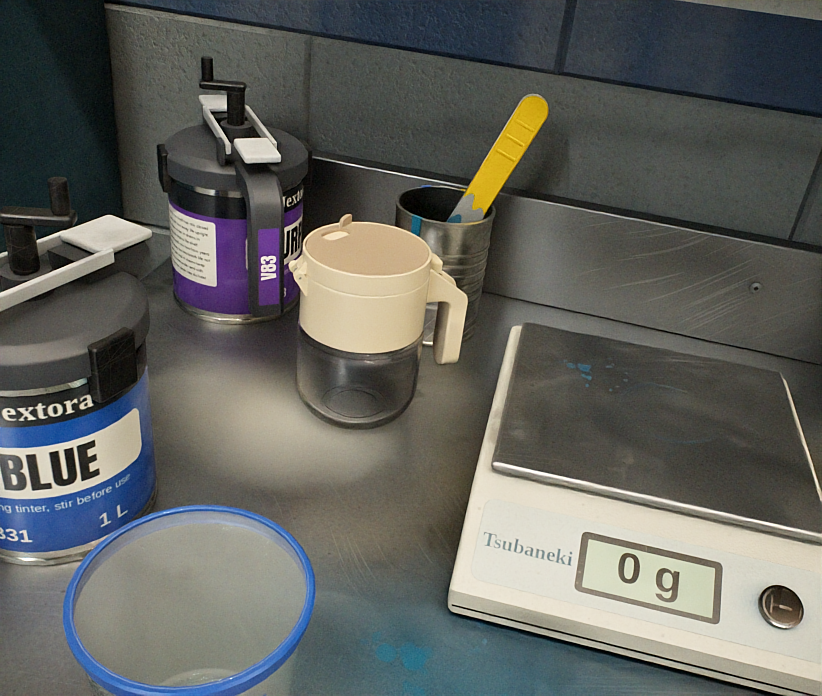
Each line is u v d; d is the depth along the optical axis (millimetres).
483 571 430
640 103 670
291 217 656
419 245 537
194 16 745
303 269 513
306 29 718
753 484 463
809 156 653
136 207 859
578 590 424
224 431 555
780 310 697
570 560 432
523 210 718
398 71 712
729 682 420
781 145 655
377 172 739
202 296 665
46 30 687
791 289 685
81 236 437
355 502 507
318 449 548
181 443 540
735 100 650
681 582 424
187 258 654
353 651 414
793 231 687
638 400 525
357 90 731
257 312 608
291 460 535
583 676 414
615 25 647
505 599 423
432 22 685
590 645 423
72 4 710
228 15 731
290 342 660
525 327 593
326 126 756
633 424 502
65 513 428
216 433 552
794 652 406
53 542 435
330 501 506
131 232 447
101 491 435
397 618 434
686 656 411
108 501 442
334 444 554
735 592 421
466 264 642
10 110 667
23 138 689
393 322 513
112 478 437
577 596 422
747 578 425
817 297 683
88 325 395
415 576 460
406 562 469
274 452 541
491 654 420
